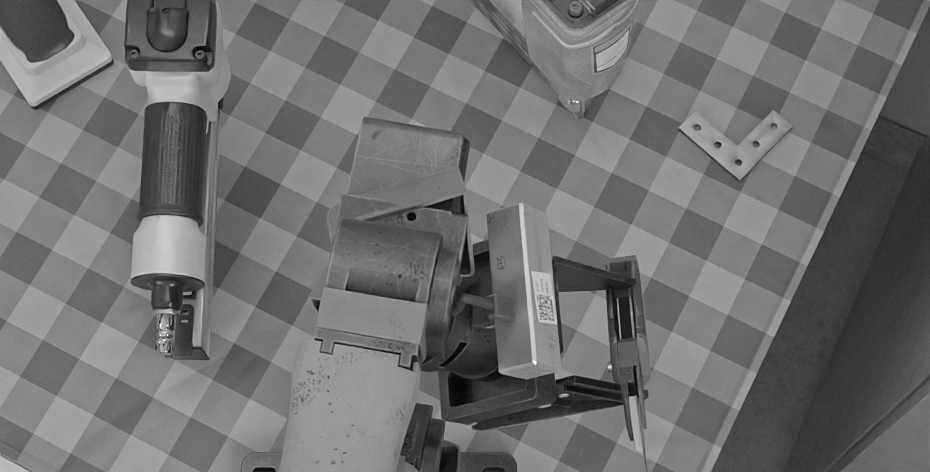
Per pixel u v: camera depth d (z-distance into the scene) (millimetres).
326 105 1212
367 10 1239
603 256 1175
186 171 1036
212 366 1144
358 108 1211
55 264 1167
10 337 1149
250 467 1110
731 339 1155
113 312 1156
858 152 1205
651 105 1215
